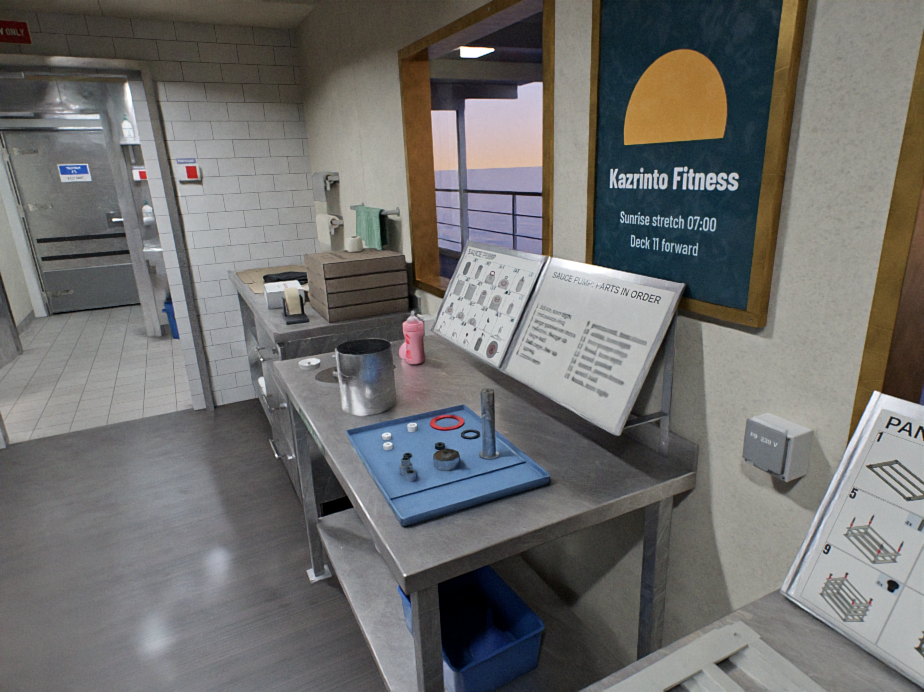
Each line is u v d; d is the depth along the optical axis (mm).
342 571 1896
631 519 1429
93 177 6548
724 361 1097
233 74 3456
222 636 1956
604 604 1600
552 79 1403
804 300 937
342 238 3390
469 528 1040
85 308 6827
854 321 874
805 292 933
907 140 765
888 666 736
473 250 1851
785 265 956
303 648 1892
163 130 3369
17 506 2797
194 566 2310
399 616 1697
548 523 1046
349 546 2019
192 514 2663
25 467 3173
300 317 2367
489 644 1528
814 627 798
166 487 2903
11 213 6305
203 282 3667
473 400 1602
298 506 2688
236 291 3769
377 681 1759
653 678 712
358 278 2325
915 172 763
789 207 933
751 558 1122
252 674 1804
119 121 5132
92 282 6794
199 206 3550
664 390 1222
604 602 1598
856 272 859
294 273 3267
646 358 1140
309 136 3672
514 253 1648
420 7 1979
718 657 738
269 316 2463
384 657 1559
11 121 6116
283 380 1831
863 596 779
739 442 1099
